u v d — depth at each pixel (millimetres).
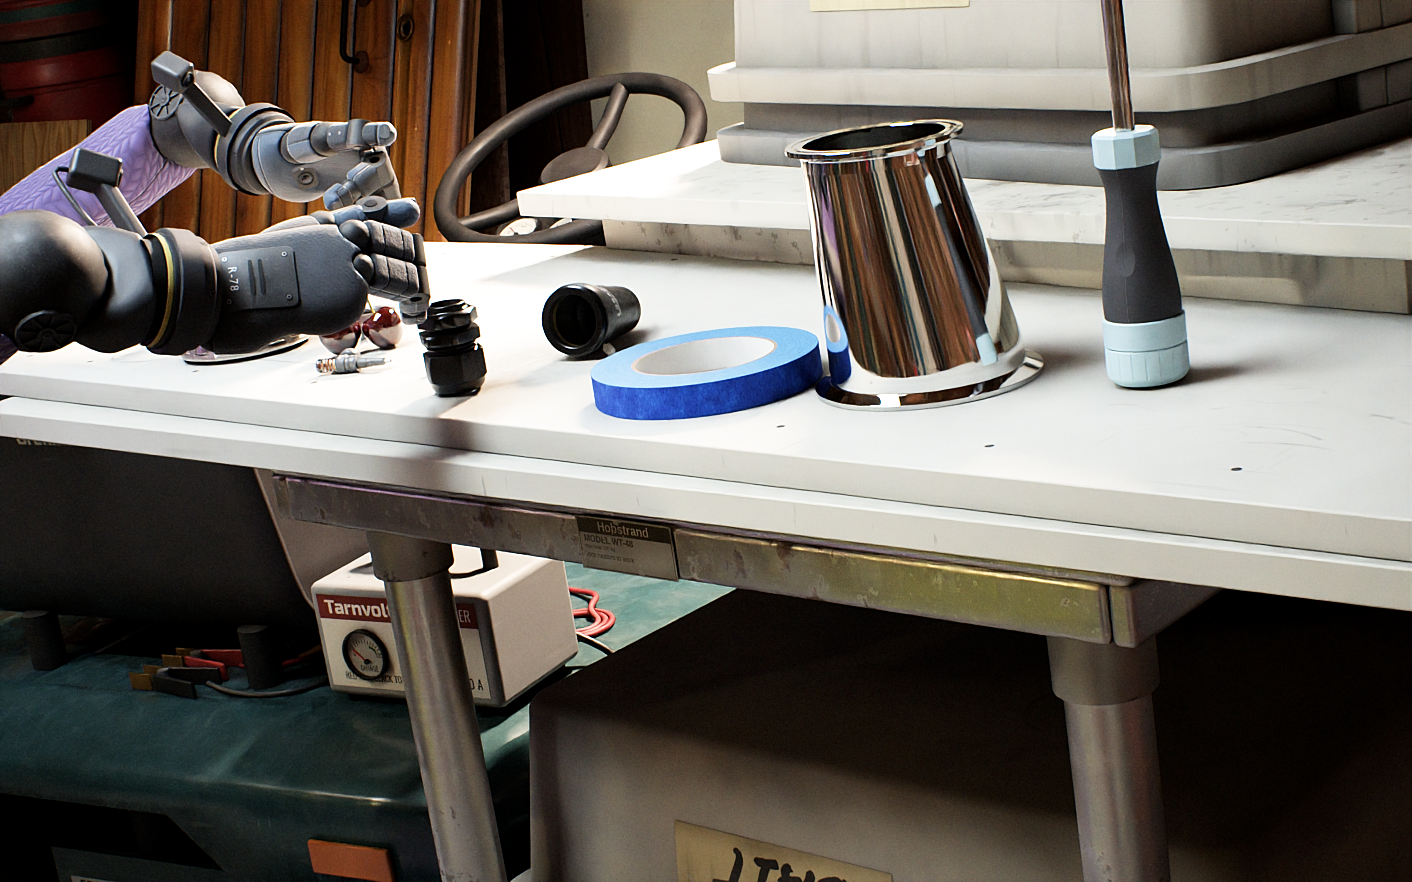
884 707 1361
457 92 3527
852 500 1033
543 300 1518
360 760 1863
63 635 2260
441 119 3535
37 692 2106
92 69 4528
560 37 3962
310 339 1504
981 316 1111
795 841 1315
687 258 1592
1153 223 1060
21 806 2342
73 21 4499
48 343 1095
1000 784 1231
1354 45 1301
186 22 4007
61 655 2165
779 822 1321
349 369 1377
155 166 1617
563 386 1262
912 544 1006
